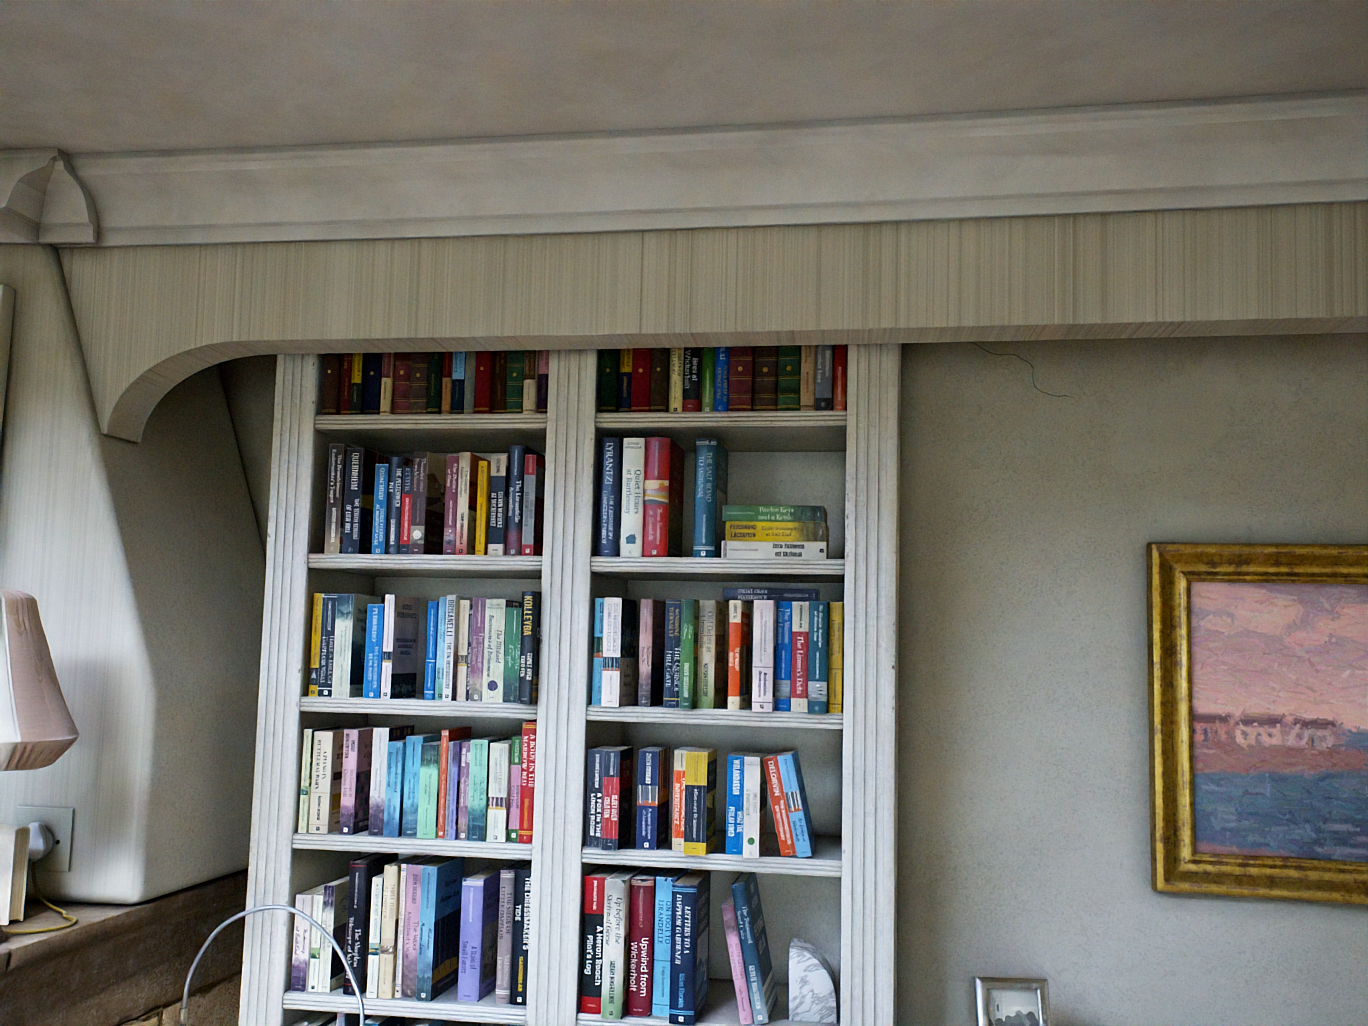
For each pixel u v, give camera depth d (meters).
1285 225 2.080
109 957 2.300
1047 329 2.163
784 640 2.378
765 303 2.218
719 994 2.515
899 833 2.610
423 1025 2.437
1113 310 2.114
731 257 2.237
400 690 2.541
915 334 2.214
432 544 2.553
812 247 2.213
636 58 1.901
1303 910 2.468
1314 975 2.454
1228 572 2.520
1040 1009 2.353
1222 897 2.494
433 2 1.754
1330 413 2.542
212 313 2.402
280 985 2.456
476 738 2.555
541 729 2.413
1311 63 1.882
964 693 2.613
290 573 2.531
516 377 2.513
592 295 2.275
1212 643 2.524
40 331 2.427
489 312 2.306
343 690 2.509
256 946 2.476
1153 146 2.070
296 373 2.574
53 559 2.379
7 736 1.943
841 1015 2.270
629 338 2.290
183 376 2.508
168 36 1.879
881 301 2.183
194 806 2.461
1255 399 2.568
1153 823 2.496
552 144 2.193
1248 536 2.547
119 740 2.322
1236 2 1.713
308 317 2.368
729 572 2.388
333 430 2.576
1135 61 1.881
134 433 2.501
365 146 2.247
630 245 2.271
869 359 2.372
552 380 2.473
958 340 2.250
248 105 2.108
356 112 2.121
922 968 2.579
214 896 2.555
